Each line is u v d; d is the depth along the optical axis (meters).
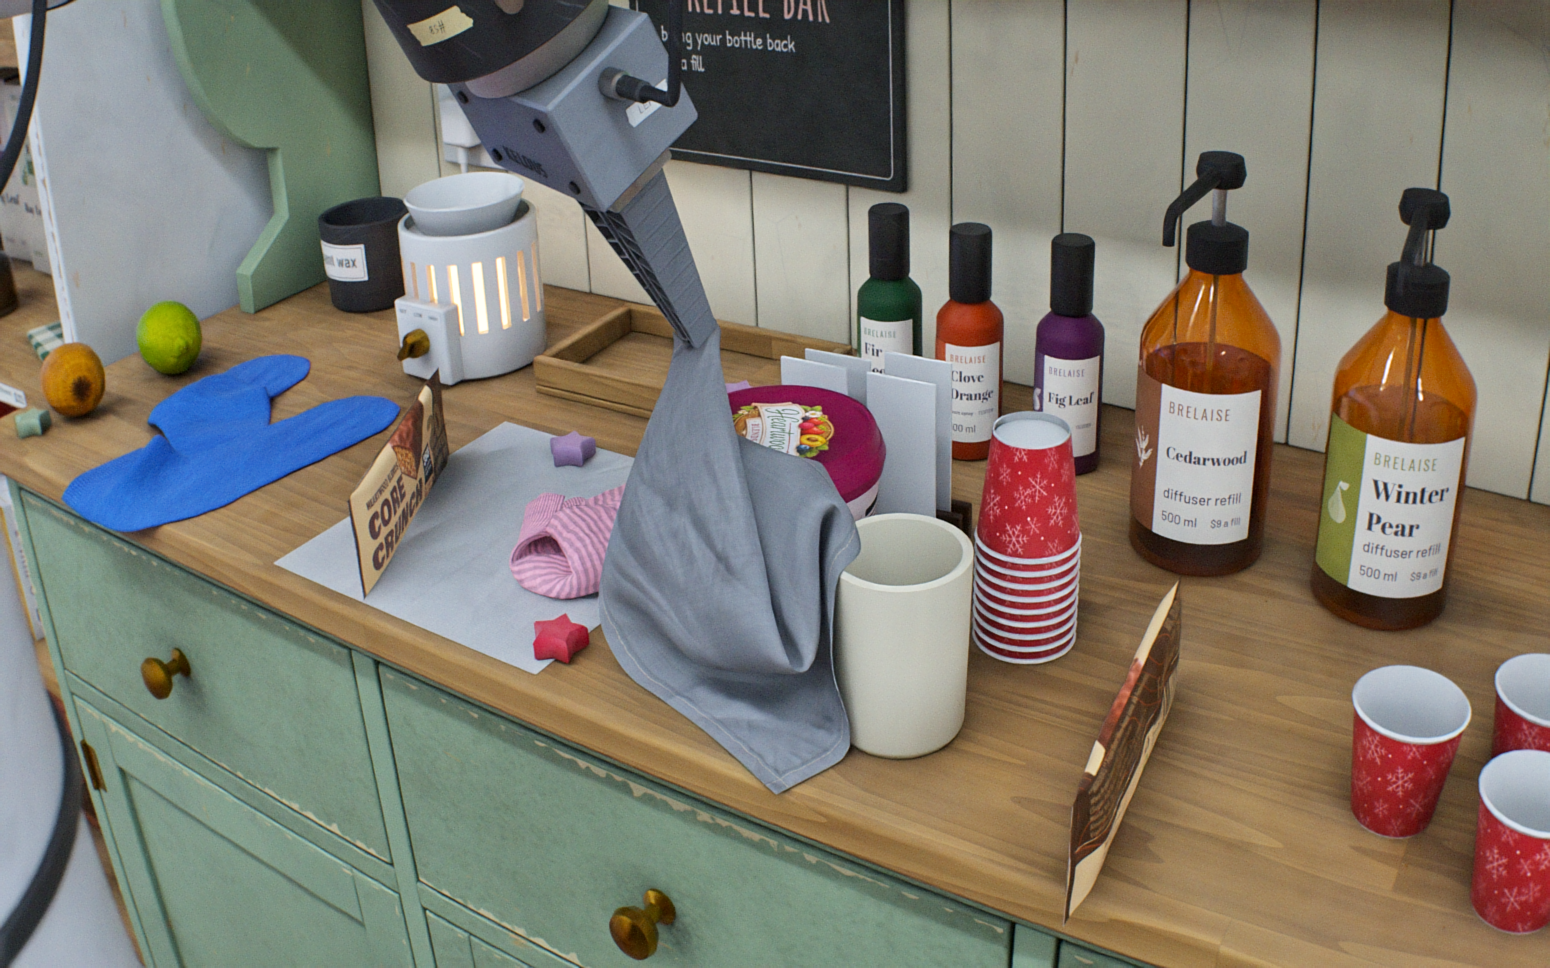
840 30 1.083
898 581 0.762
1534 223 0.857
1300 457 0.992
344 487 1.012
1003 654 0.799
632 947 0.806
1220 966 0.604
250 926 1.179
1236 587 0.852
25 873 0.189
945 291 1.121
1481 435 0.923
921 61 1.065
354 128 1.388
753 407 0.818
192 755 1.109
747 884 0.783
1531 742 0.628
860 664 0.713
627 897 0.847
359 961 1.085
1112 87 0.991
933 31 1.051
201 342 1.204
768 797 0.720
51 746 0.205
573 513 0.899
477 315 1.142
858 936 0.750
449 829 0.928
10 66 1.165
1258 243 0.970
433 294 1.145
